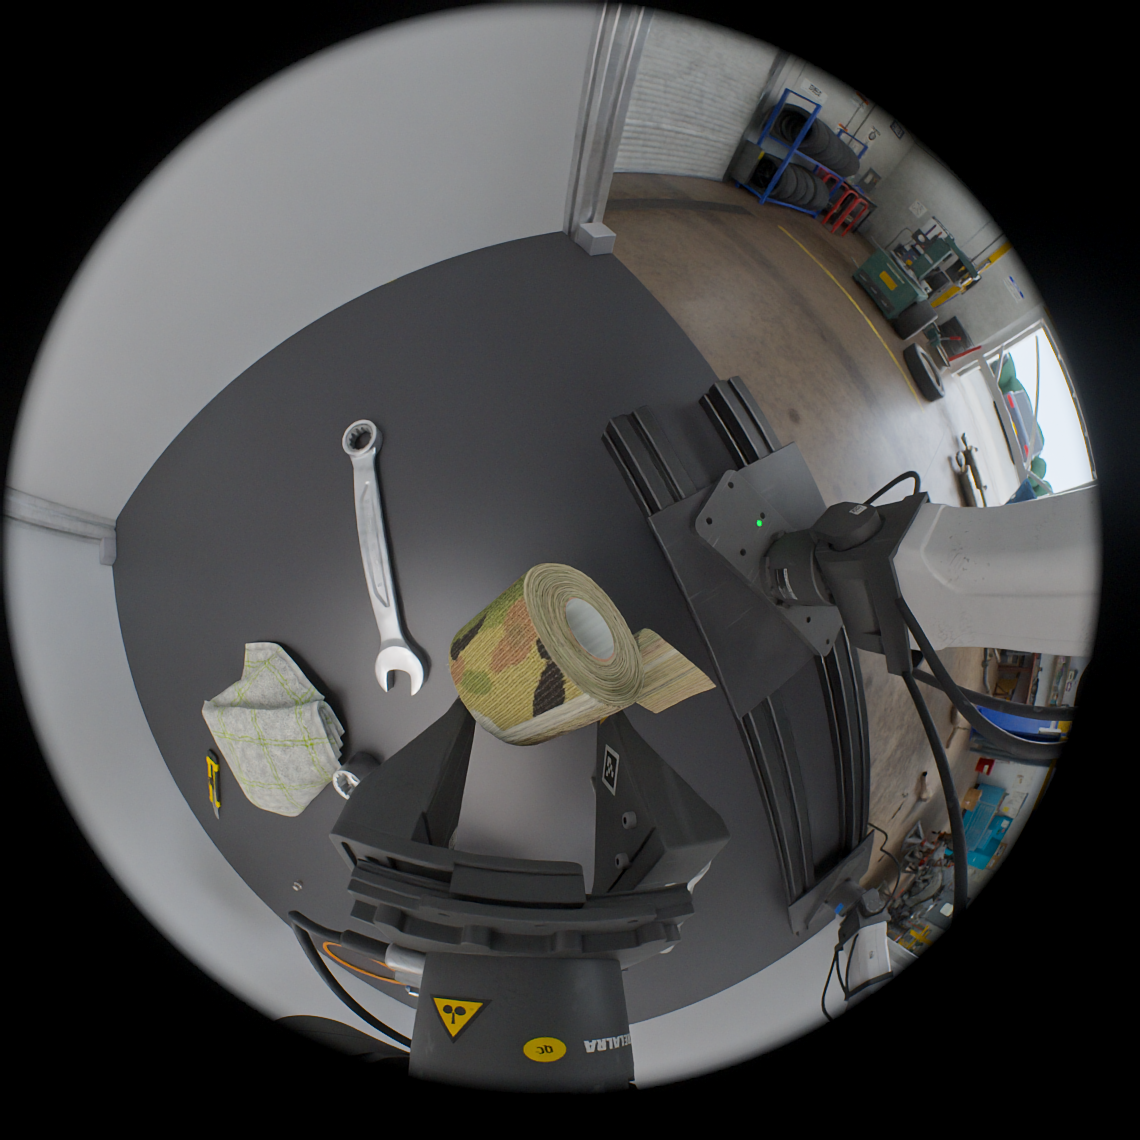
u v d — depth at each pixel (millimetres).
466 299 319
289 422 287
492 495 293
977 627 54
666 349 327
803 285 1558
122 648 212
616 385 316
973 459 1495
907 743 1195
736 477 252
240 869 190
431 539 285
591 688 91
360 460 276
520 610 95
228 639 253
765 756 241
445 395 302
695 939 234
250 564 266
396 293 316
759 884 254
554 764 268
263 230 139
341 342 303
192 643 245
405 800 63
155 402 196
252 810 222
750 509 250
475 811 256
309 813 235
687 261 1445
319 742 220
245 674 240
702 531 244
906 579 95
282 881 203
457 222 274
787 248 1641
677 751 277
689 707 283
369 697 263
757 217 1691
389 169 158
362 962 180
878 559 106
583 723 100
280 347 297
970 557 58
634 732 104
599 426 308
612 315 328
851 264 1827
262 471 279
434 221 258
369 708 262
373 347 304
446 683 271
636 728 277
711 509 247
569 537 294
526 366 311
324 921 196
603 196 267
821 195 1380
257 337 262
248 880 187
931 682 79
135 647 224
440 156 168
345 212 185
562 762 269
